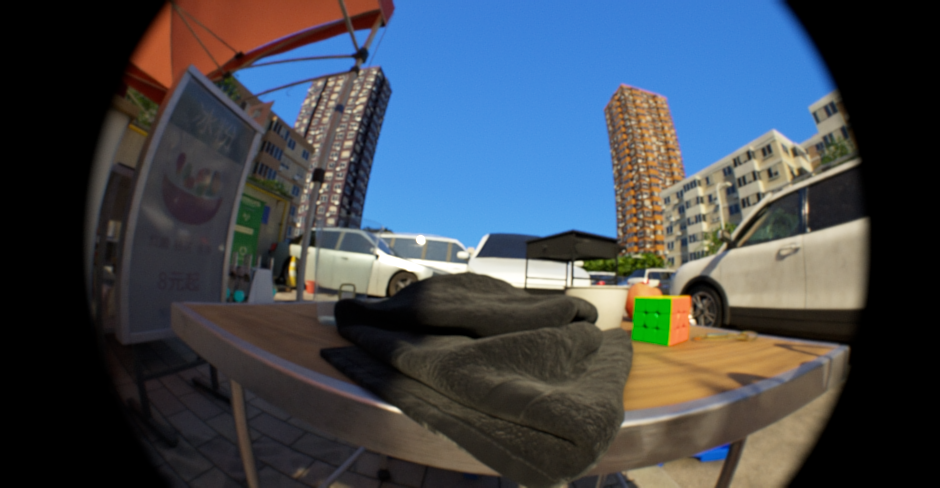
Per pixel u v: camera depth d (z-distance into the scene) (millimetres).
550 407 80
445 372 104
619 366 132
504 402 88
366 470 501
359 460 537
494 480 531
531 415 79
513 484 512
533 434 81
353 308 219
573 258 1413
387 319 222
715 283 1971
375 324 222
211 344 120
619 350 181
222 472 259
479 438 80
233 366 113
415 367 115
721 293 1868
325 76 961
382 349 144
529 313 203
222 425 422
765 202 1431
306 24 1079
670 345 209
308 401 103
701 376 116
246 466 140
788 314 999
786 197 1197
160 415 269
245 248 3523
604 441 66
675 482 380
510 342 124
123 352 343
